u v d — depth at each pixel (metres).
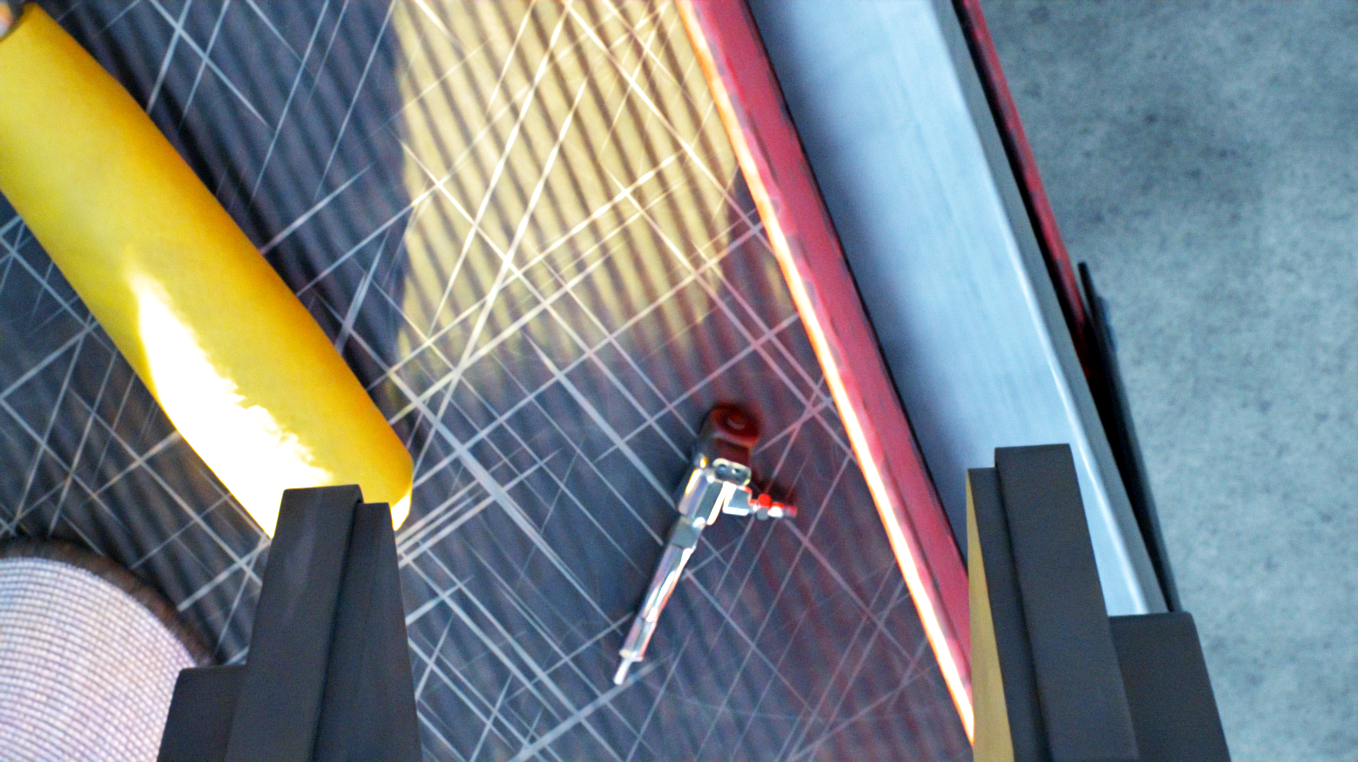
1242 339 1.452
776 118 0.454
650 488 0.491
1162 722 0.202
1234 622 1.523
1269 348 1.454
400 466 0.472
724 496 0.483
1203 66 1.390
